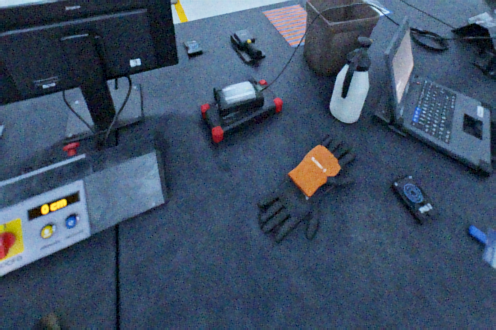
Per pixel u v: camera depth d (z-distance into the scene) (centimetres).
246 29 141.4
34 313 53.3
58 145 83.6
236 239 64.3
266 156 82.1
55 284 56.9
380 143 86.8
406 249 63.4
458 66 120.0
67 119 91.7
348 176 75.7
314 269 59.9
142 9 81.8
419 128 88.4
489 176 77.5
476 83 111.1
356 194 73.5
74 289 56.3
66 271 58.7
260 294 56.3
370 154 83.5
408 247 63.7
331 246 63.5
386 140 87.7
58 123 90.3
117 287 57.5
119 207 67.1
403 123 90.1
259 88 100.0
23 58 74.4
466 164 80.5
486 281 58.9
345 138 88.0
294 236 65.0
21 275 58.0
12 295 55.3
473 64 120.8
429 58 124.4
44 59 76.7
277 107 94.2
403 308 55.1
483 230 67.0
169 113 94.8
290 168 79.2
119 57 85.5
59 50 77.2
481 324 53.4
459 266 61.0
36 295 55.4
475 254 62.9
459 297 56.6
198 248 62.6
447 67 119.3
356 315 54.1
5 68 76.3
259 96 90.5
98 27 78.4
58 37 75.4
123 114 92.6
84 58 77.3
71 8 75.6
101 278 57.9
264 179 76.3
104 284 57.1
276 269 59.8
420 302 55.9
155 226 66.1
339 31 99.0
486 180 77.5
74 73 78.6
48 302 54.6
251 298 55.8
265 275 58.9
